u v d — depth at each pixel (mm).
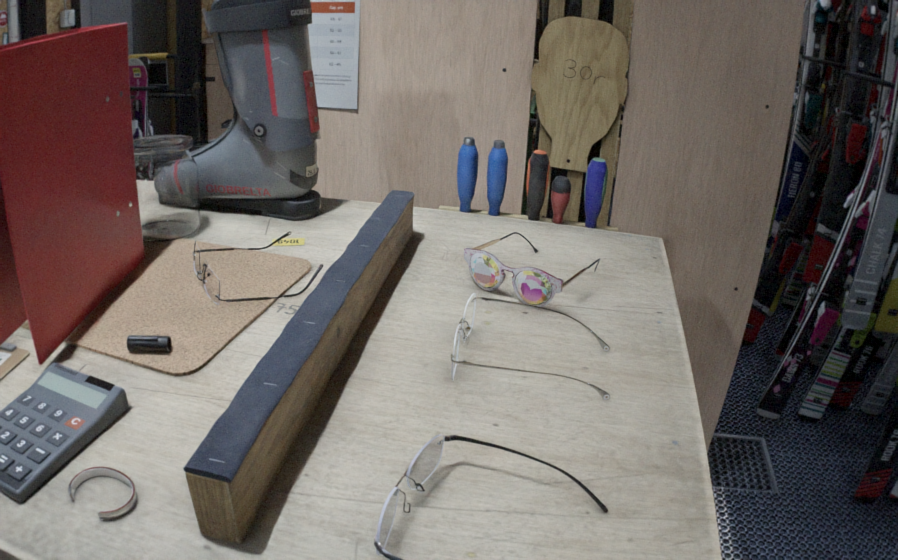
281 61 894
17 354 626
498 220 1043
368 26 1422
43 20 1688
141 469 498
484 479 518
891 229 1586
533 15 1336
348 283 673
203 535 443
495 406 608
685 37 1279
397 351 687
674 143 1382
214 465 417
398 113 1495
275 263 857
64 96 607
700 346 1568
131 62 2484
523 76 1398
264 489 478
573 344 712
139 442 528
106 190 729
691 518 474
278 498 486
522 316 765
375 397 613
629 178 1440
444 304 784
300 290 801
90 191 690
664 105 1353
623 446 557
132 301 746
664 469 529
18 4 1586
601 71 1343
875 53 1911
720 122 1337
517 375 655
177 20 3944
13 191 536
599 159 995
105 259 740
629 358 689
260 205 1022
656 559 438
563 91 1381
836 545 1546
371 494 497
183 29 3963
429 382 639
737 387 2287
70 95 619
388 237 812
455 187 1541
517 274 777
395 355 680
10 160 525
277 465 503
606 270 890
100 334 674
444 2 1364
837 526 1616
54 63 576
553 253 935
